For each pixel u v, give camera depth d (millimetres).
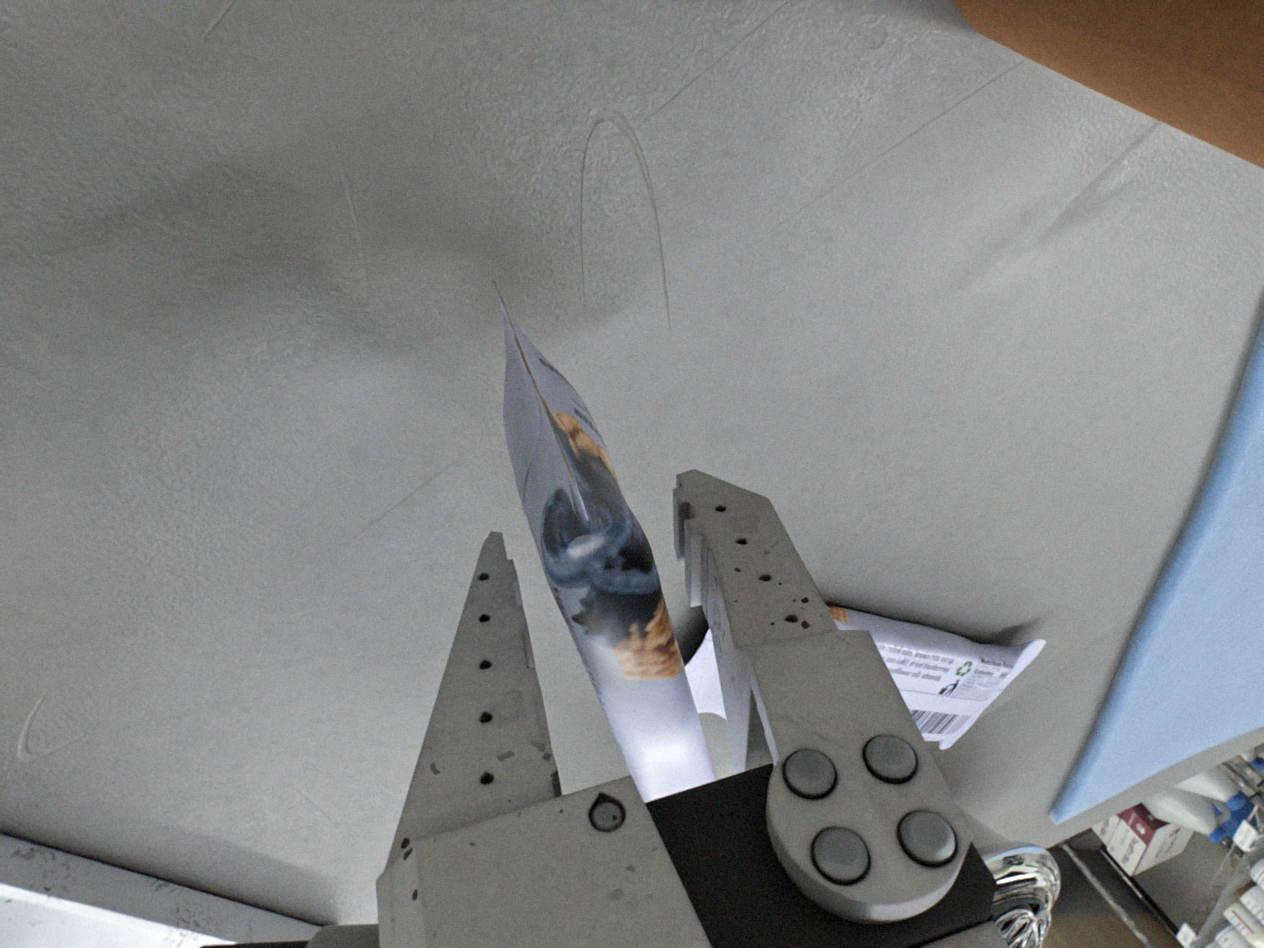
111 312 156
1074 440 279
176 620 198
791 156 186
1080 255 234
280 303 166
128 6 133
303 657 217
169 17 135
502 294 181
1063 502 297
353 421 185
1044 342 248
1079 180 219
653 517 232
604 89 165
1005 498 284
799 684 110
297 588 204
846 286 211
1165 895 3027
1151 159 223
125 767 217
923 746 102
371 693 232
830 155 190
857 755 102
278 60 143
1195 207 239
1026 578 316
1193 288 258
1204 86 126
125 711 207
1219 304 266
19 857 212
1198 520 328
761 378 218
